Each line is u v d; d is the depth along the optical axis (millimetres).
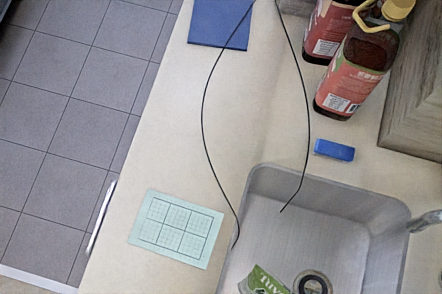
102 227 917
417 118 843
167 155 962
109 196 1030
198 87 1009
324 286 1074
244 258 1095
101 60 2032
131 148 967
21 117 1951
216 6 1061
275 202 1136
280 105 996
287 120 985
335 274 1084
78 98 1977
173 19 2094
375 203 986
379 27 728
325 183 967
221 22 1047
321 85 929
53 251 1782
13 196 1848
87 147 1910
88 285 883
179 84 1011
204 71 1021
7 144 1915
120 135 1926
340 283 1078
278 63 1026
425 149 930
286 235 1112
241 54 1033
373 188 940
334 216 1124
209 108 994
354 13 759
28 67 2022
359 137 973
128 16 2100
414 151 949
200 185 942
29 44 2057
